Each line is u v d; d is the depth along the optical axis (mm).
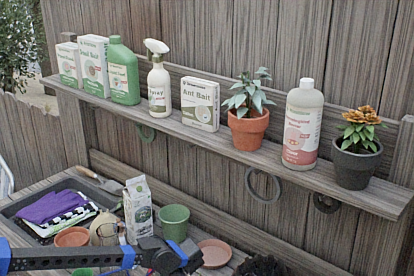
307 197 1304
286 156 1071
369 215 1185
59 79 1714
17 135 2550
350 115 929
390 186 1006
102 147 1976
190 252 1070
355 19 1026
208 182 1578
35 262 851
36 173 2558
